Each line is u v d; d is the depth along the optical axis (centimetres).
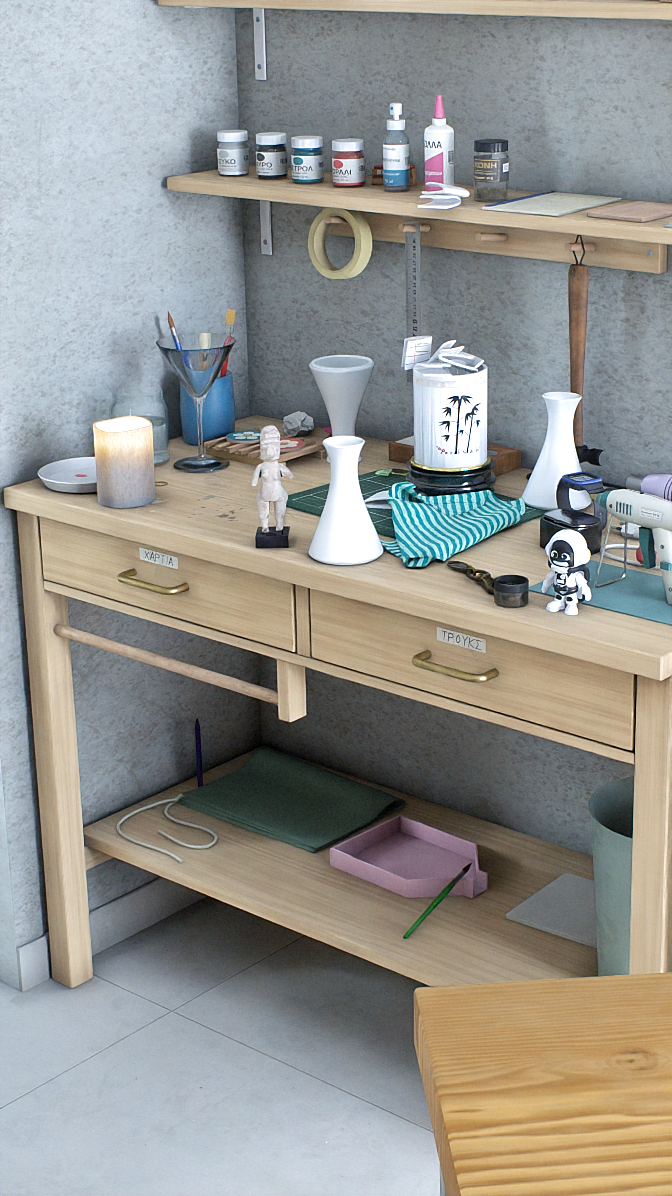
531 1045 100.2
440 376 259.8
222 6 273.0
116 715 304.2
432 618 231.3
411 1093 272.6
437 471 264.7
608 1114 94.5
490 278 276.1
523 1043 100.4
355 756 317.5
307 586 243.2
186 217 294.7
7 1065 281.3
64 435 285.3
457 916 273.2
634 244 257.5
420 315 279.2
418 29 273.2
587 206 252.0
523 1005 103.7
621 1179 89.7
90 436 289.0
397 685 240.7
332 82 285.3
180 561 259.9
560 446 259.5
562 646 219.9
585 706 222.6
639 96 253.7
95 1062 281.5
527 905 274.2
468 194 256.5
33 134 270.5
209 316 302.3
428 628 234.8
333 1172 256.3
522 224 250.1
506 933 268.5
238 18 293.7
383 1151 260.3
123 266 287.3
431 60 273.1
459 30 268.9
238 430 303.0
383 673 241.4
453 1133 93.3
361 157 274.0
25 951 298.7
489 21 265.4
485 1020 102.5
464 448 262.9
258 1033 287.7
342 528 241.6
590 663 220.6
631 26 251.8
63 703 287.4
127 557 266.5
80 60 274.0
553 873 284.3
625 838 241.3
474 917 272.8
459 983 256.6
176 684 312.8
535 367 275.1
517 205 253.7
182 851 293.3
